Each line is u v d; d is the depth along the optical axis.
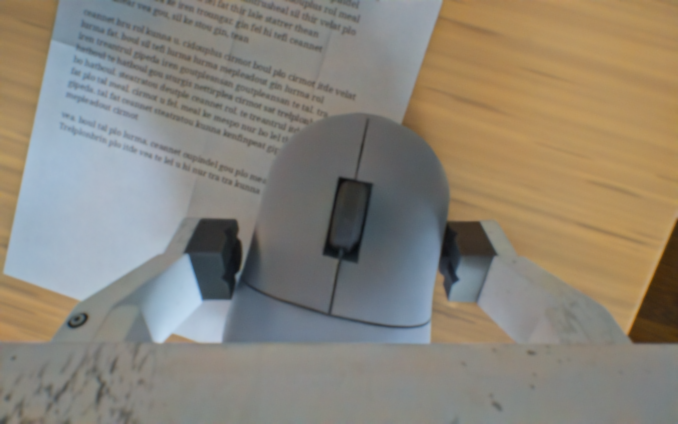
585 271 0.122
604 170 0.118
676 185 0.117
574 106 0.117
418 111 0.121
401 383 0.054
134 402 0.052
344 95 0.122
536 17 0.115
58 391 0.053
